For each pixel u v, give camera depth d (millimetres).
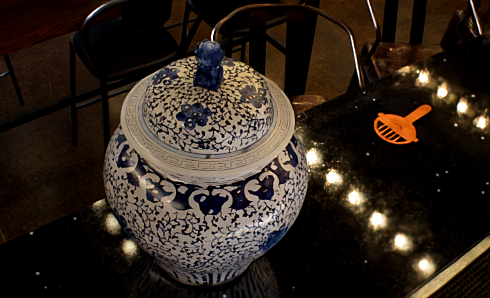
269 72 3279
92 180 2612
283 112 870
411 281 1052
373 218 1158
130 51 2266
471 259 1112
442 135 1355
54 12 1930
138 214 828
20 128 2823
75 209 2484
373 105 1416
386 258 1088
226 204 812
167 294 1002
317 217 1151
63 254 1044
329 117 1371
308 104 1931
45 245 1054
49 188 2557
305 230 1126
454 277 1064
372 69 2153
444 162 1289
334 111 1389
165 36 2346
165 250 841
